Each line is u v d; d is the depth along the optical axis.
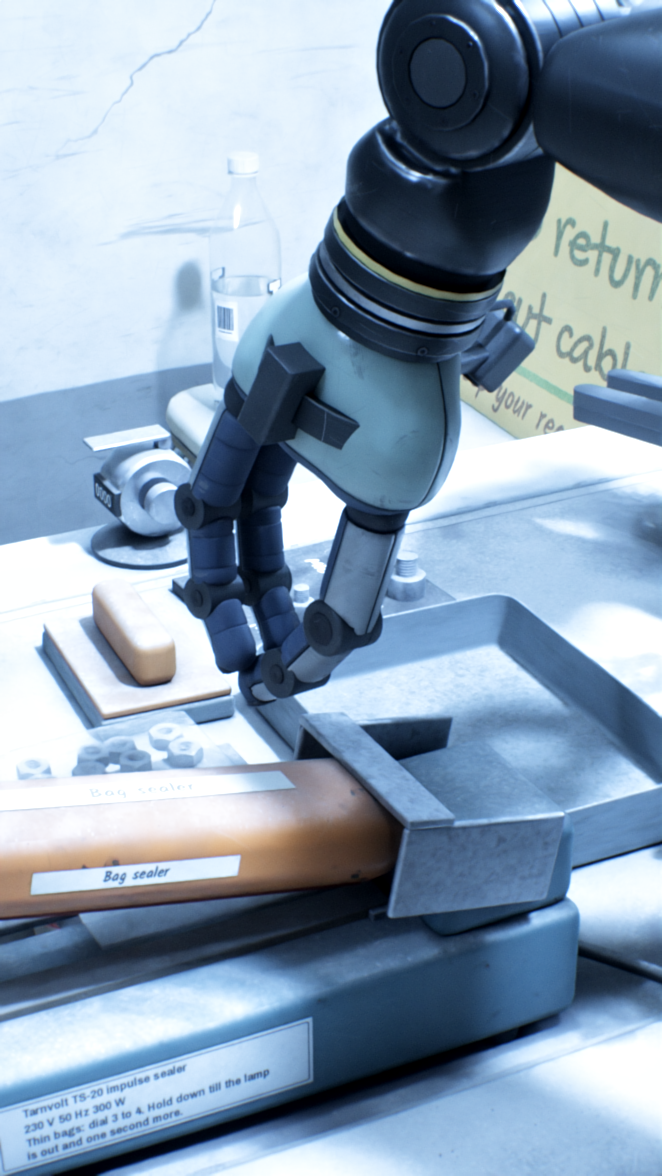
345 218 0.664
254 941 0.745
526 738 0.994
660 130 0.559
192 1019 0.711
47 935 0.756
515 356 0.744
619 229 2.066
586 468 1.283
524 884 0.747
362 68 2.371
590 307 2.106
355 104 2.385
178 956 0.737
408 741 0.803
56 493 2.408
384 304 0.651
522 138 0.599
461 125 0.601
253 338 0.703
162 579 1.155
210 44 2.274
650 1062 0.764
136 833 0.689
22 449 2.366
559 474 1.274
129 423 2.415
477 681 1.046
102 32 2.212
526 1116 0.738
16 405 2.341
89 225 2.296
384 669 1.055
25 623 1.113
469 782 0.778
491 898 0.742
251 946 0.745
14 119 2.206
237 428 0.723
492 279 0.668
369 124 2.403
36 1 2.164
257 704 0.769
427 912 0.731
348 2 2.329
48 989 0.719
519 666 1.059
